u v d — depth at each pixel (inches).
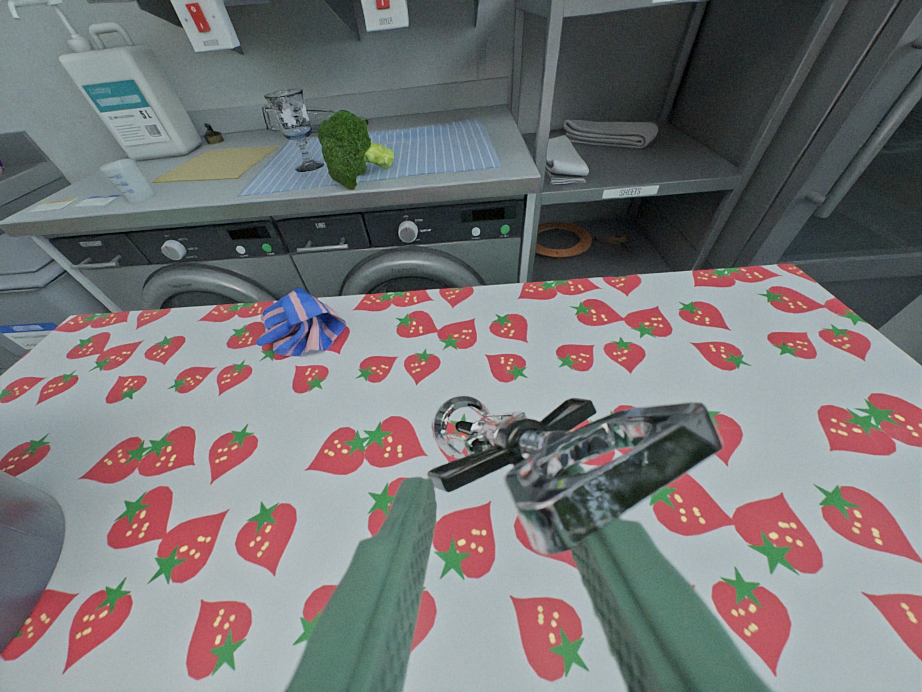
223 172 34.38
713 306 19.64
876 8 21.88
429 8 37.26
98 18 38.18
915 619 10.03
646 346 18.04
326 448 15.61
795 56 27.22
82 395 19.31
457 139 34.90
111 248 33.65
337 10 31.99
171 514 14.16
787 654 9.77
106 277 36.46
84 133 46.66
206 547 13.15
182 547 13.23
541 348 18.62
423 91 42.23
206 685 10.43
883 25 21.68
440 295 22.65
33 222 30.17
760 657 9.77
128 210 29.59
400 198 28.19
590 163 36.57
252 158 36.76
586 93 42.70
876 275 33.53
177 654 11.00
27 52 40.43
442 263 33.21
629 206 52.69
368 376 18.36
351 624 2.38
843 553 11.25
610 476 2.74
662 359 17.36
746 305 19.45
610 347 18.22
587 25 38.12
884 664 9.47
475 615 10.99
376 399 17.26
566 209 53.76
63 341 22.90
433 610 11.18
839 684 9.29
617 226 52.68
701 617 2.12
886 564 10.95
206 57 40.55
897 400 14.72
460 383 17.47
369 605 2.53
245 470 15.22
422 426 15.94
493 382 17.33
